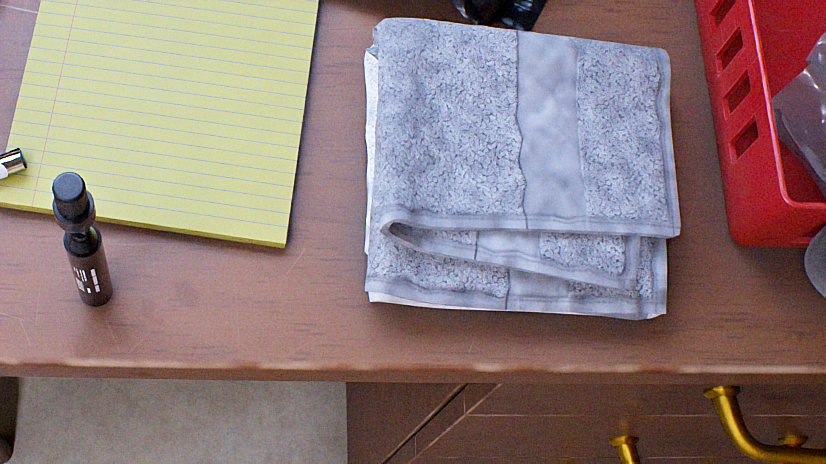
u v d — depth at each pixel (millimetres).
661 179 535
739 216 542
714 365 538
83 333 543
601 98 545
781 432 779
